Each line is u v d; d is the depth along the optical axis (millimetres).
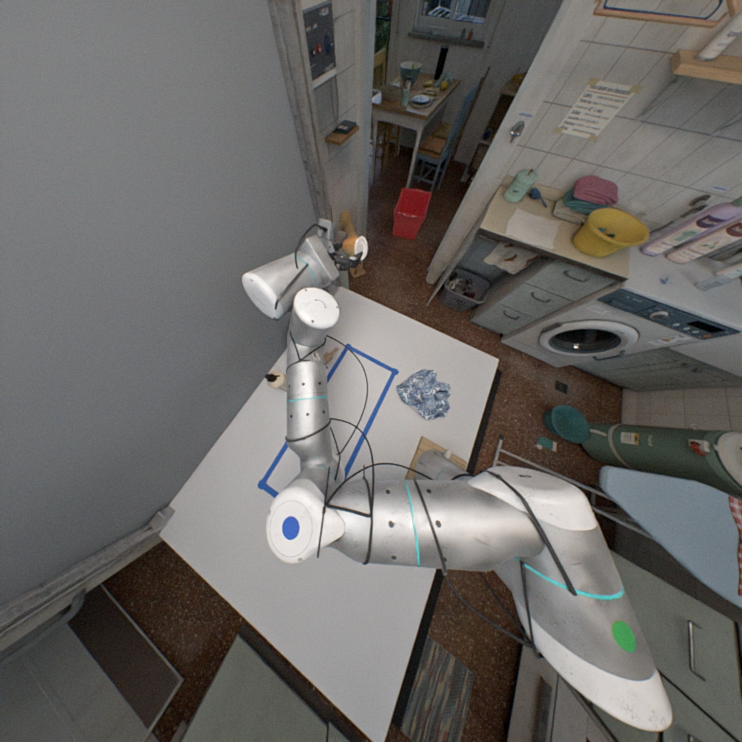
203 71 227
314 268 350
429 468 522
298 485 259
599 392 1541
